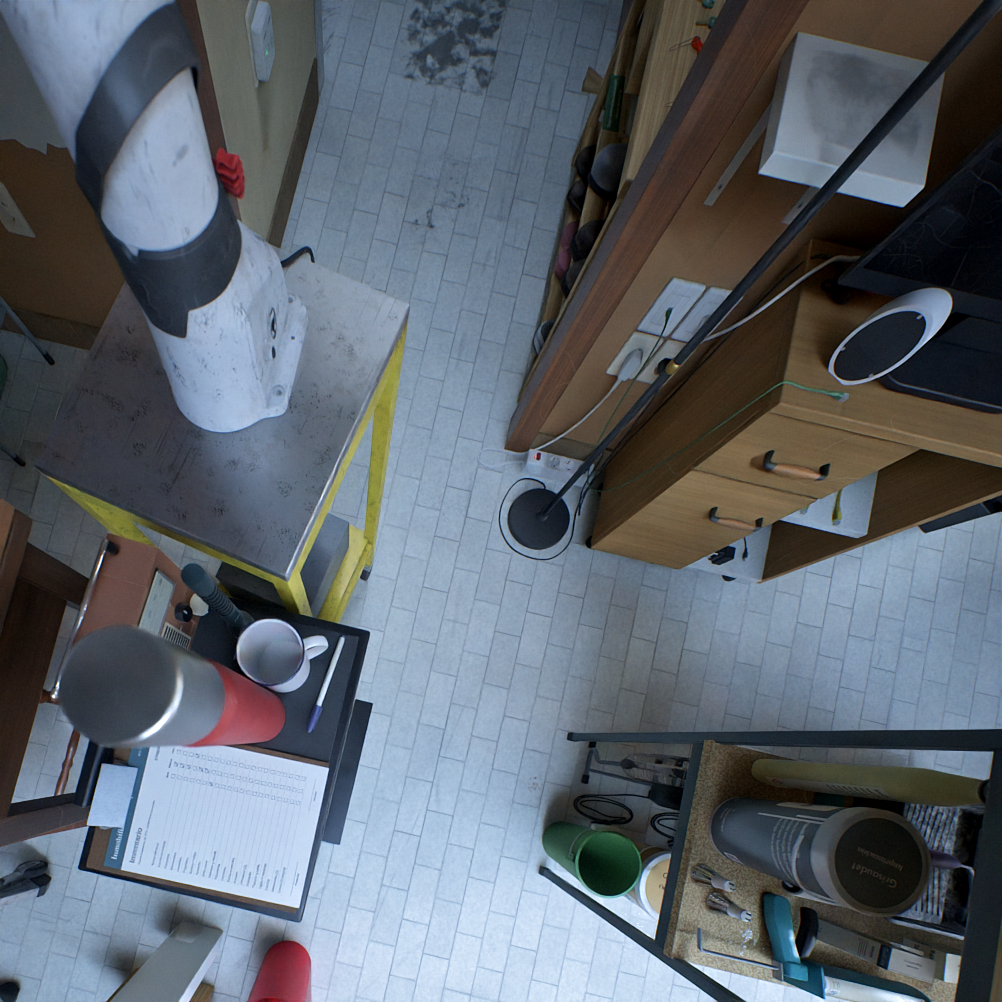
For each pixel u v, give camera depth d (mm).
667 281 677
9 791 426
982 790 412
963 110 465
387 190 1134
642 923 1043
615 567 1088
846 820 465
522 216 1134
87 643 168
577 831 927
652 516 860
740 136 518
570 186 1140
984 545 1099
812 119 437
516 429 1027
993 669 1083
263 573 417
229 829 430
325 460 397
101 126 202
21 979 1024
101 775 415
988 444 570
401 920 1038
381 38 1157
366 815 1050
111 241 261
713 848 627
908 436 573
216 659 443
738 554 1014
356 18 1159
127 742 167
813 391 569
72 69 188
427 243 1128
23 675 409
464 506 1092
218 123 666
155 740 176
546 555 1088
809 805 525
